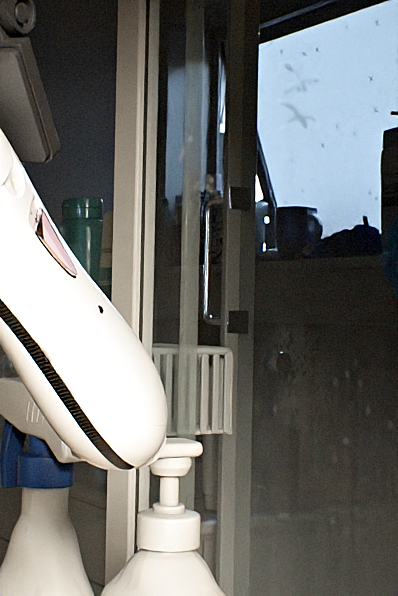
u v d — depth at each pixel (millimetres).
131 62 836
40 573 595
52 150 324
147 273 828
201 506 1663
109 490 842
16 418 629
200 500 1717
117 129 851
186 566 487
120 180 844
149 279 828
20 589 599
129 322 825
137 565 492
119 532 827
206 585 482
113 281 849
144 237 824
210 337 2350
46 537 602
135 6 833
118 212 845
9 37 313
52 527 606
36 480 606
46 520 607
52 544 601
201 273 2386
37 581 594
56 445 591
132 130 831
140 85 827
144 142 825
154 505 501
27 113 317
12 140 327
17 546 609
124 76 845
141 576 486
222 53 2620
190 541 491
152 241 830
